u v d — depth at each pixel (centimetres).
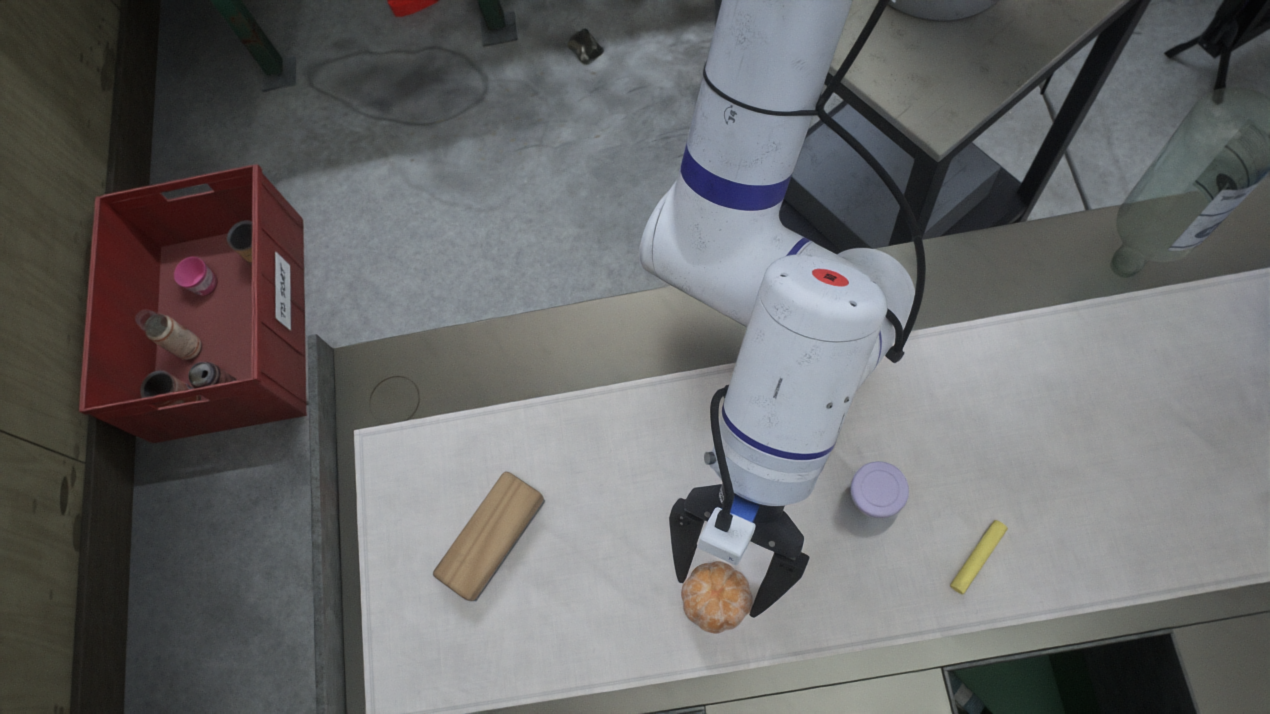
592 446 99.4
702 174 79.4
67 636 173.9
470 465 100.2
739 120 74.5
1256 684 84.2
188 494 198.1
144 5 239.9
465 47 231.5
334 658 92.5
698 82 219.9
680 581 89.6
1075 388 95.6
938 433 95.6
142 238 212.5
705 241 83.1
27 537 168.2
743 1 69.0
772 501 77.1
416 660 93.6
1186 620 86.8
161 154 230.9
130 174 220.1
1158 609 87.5
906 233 133.9
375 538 98.6
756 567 93.0
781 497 77.0
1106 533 90.3
